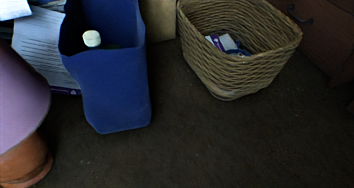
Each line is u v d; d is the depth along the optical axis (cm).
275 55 69.5
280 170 66.2
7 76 40.3
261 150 69.9
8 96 40.4
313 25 83.9
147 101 63.7
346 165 68.0
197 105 79.5
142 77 57.8
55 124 72.9
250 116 77.5
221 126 74.6
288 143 71.7
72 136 70.5
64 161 65.5
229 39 93.7
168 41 100.7
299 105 81.2
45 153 58.9
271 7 82.2
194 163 66.5
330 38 79.5
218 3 92.5
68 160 65.8
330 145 71.8
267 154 69.1
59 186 61.3
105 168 64.7
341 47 76.9
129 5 80.8
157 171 64.7
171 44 99.5
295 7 88.7
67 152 67.2
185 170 65.1
